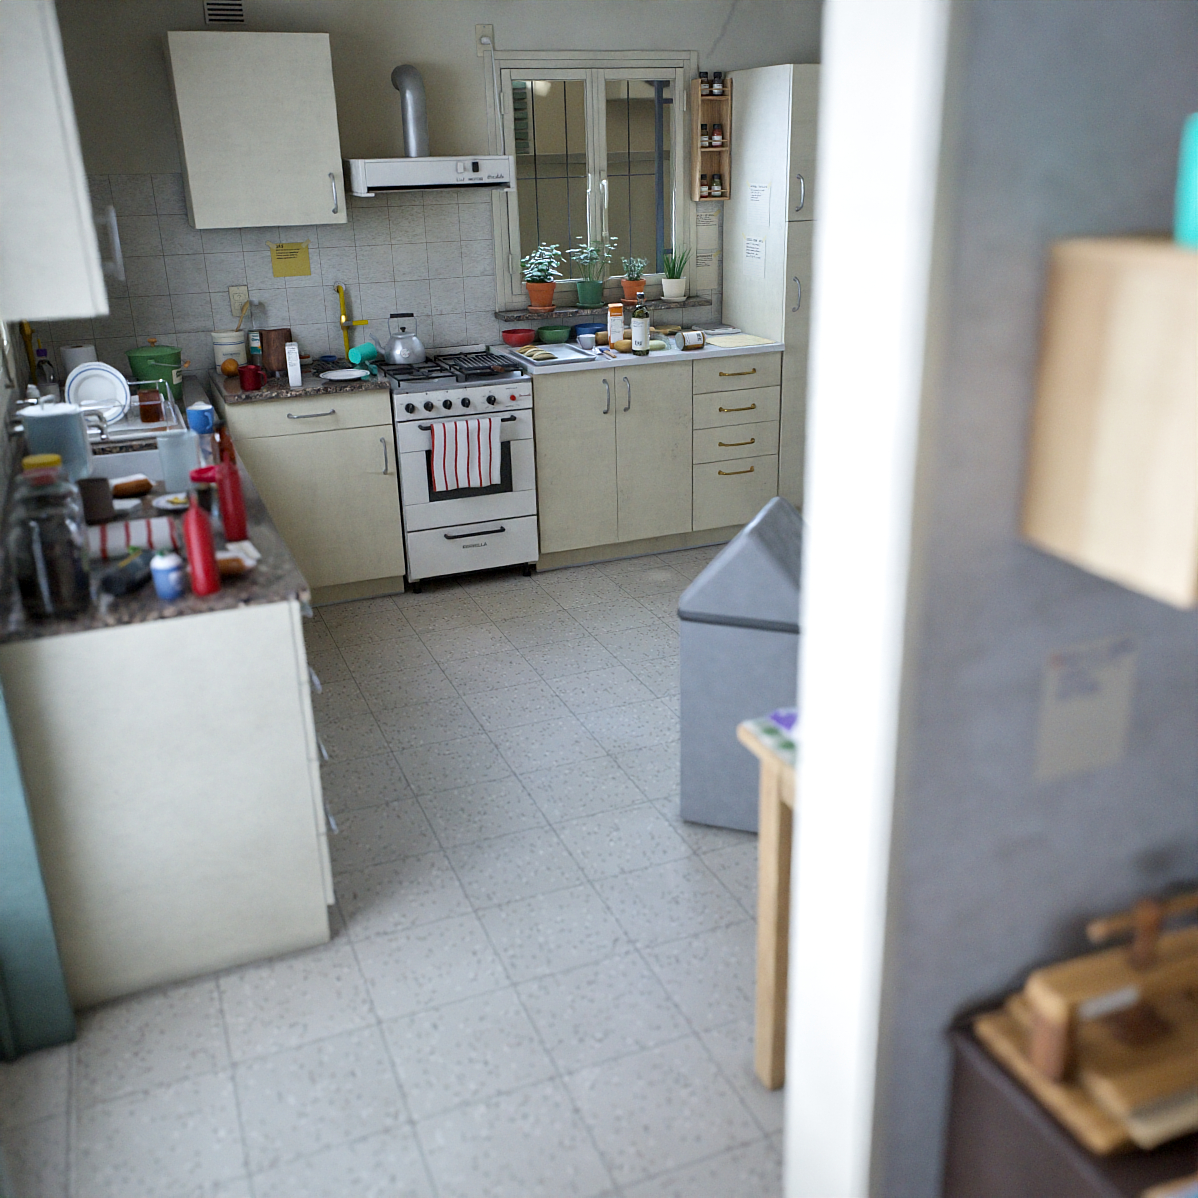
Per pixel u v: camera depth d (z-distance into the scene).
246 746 2.619
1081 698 1.355
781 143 5.056
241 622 2.527
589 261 5.301
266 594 2.528
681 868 3.104
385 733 3.853
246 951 2.778
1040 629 1.301
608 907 2.955
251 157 4.509
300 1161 2.250
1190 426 1.024
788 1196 1.663
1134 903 1.509
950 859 1.362
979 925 1.415
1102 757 1.399
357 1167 2.233
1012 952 1.452
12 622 2.409
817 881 1.442
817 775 1.401
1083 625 1.323
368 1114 2.352
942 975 1.418
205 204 4.501
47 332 4.720
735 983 2.682
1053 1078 1.267
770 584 2.969
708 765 3.208
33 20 2.089
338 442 4.684
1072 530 1.169
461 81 5.000
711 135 5.471
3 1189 1.569
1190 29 1.128
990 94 1.071
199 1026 2.598
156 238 4.758
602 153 5.295
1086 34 1.088
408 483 4.820
